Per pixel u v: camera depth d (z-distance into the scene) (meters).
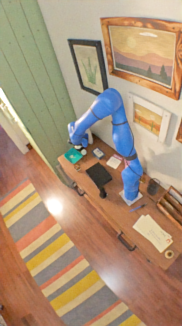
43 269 1.632
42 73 1.098
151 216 0.994
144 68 0.584
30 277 1.596
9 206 2.206
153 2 0.343
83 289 1.442
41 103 1.254
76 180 1.307
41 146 1.523
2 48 0.804
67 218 1.951
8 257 1.774
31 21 0.792
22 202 2.203
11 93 1.041
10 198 2.282
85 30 0.673
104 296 1.363
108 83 0.855
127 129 0.688
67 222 1.921
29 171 2.504
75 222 1.903
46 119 1.380
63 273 1.576
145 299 1.262
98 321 1.210
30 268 1.657
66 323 1.235
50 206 2.089
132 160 0.812
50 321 1.264
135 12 0.421
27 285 1.542
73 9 0.605
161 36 0.421
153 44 0.470
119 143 0.712
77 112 1.495
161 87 0.573
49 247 1.776
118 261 1.553
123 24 0.483
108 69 0.745
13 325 1.240
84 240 1.758
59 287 1.489
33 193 2.252
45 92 1.215
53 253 1.727
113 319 1.199
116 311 1.246
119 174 1.221
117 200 1.109
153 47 0.480
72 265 1.613
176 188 0.961
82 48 0.786
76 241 1.768
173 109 0.618
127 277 1.437
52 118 1.416
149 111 0.738
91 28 0.635
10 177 2.520
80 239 1.773
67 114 1.497
